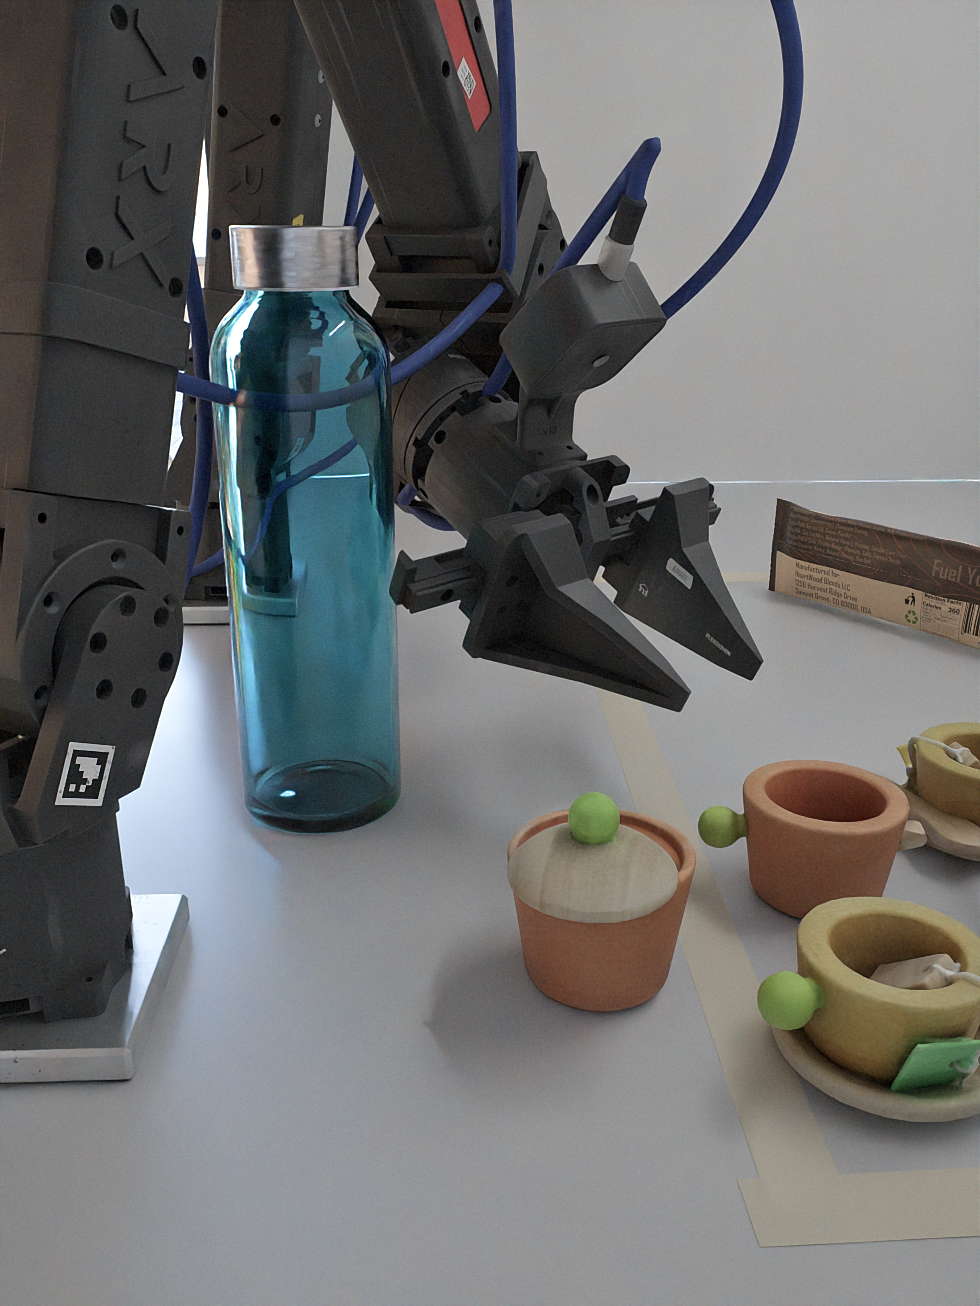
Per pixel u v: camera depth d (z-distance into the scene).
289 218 0.601
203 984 0.362
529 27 0.911
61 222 0.290
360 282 0.974
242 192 0.598
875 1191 0.286
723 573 0.780
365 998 0.356
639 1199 0.284
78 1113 0.310
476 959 0.375
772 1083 0.321
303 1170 0.292
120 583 0.323
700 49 0.923
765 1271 0.264
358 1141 0.301
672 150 0.948
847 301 0.998
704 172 0.955
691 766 0.507
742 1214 0.279
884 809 0.392
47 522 0.295
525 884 0.324
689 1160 0.295
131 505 0.327
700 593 0.447
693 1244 0.271
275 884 0.416
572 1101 0.315
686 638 0.458
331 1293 0.259
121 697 0.314
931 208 0.974
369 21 0.409
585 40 0.916
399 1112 0.311
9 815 0.298
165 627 0.324
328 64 0.431
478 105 0.450
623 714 0.559
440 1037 0.339
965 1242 0.272
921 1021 0.296
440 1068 0.327
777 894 0.395
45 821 0.297
